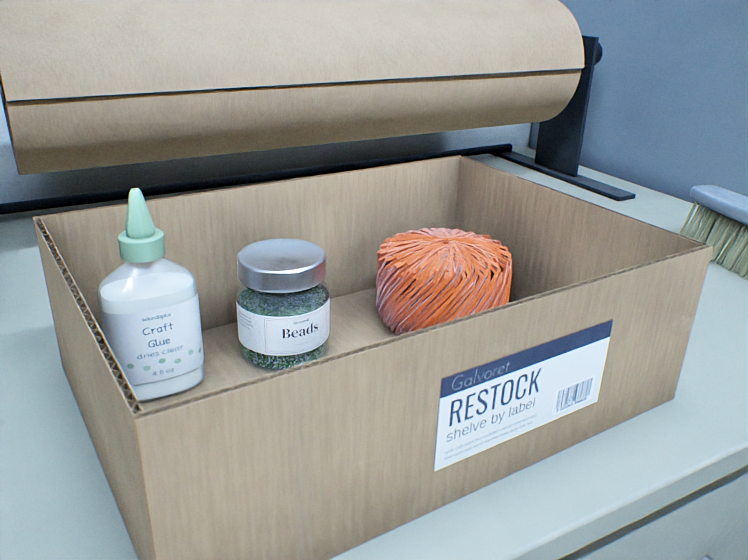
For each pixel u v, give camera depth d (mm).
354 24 658
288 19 629
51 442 393
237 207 486
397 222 571
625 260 456
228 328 513
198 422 251
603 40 941
